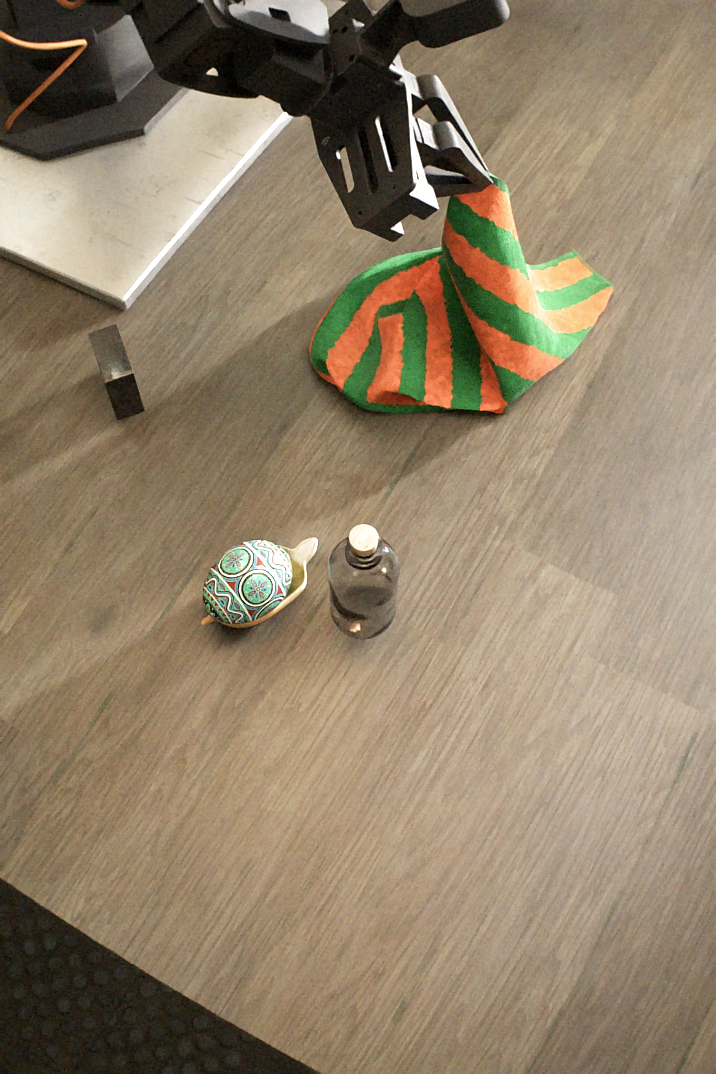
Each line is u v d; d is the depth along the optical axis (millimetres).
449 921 590
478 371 733
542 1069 552
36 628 667
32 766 628
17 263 795
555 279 779
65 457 720
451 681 652
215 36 468
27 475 714
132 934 586
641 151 846
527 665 656
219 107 848
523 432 727
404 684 652
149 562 686
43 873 600
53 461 718
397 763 631
